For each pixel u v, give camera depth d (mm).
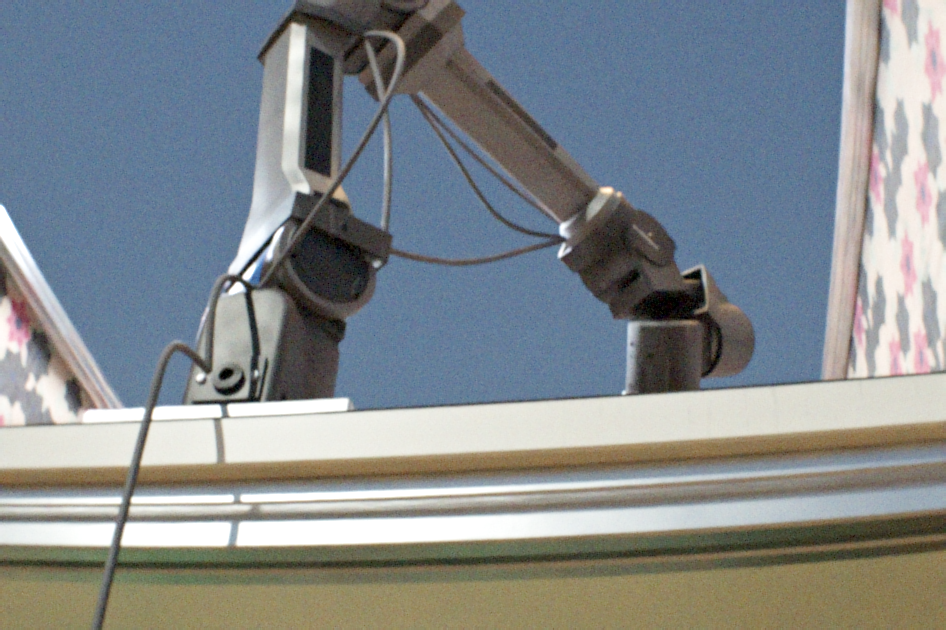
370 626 597
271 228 641
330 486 478
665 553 456
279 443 485
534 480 464
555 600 562
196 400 539
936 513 422
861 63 1150
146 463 489
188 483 491
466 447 468
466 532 453
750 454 455
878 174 1200
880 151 1175
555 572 466
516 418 473
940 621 573
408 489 471
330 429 485
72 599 602
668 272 865
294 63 723
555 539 446
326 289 611
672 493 455
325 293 610
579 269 881
